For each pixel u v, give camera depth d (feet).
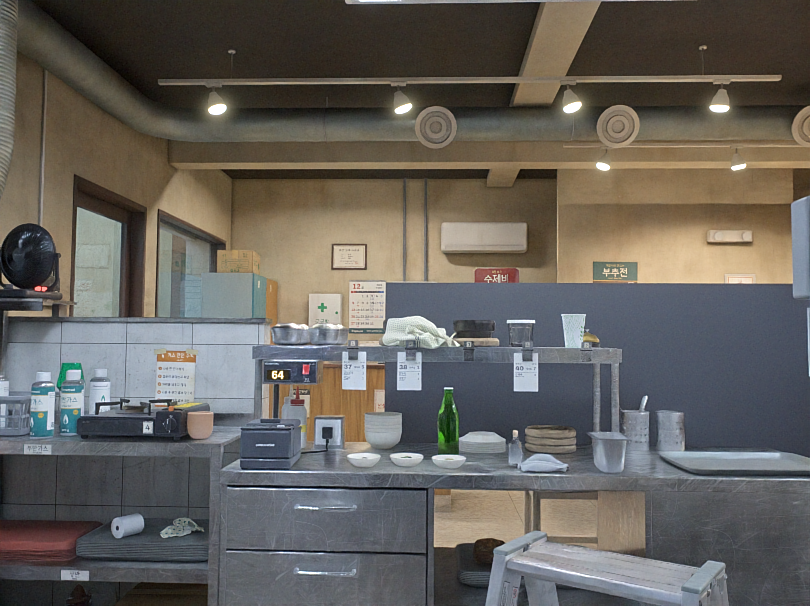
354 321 22.766
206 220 20.626
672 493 6.589
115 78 12.807
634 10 11.235
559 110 14.819
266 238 23.044
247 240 23.065
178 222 18.423
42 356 8.989
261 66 13.652
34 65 11.796
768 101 15.390
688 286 9.235
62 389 7.848
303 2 11.057
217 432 8.184
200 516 8.802
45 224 12.154
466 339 7.884
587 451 8.076
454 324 8.066
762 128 14.643
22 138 11.467
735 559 6.535
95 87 12.355
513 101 14.822
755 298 9.173
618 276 19.455
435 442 9.335
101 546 7.486
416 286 9.460
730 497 6.566
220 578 6.714
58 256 8.885
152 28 12.024
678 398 9.167
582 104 15.679
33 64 11.766
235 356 8.890
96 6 11.245
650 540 6.574
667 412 8.418
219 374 8.887
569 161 17.249
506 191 22.811
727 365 9.150
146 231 16.376
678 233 19.461
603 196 19.597
